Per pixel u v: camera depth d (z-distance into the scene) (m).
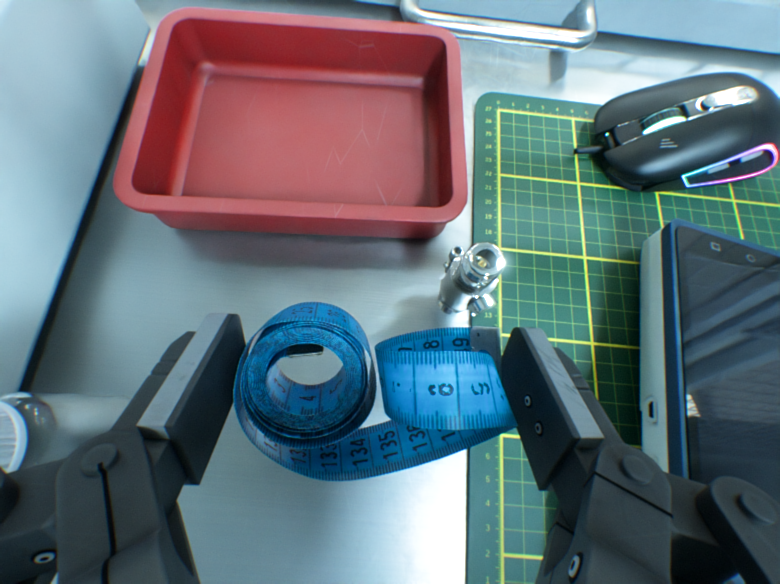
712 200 0.221
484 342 0.111
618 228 0.211
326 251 0.198
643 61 0.257
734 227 0.216
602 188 0.218
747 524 0.059
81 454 0.060
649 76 0.253
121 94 0.198
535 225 0.208
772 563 0.055
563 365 0.094
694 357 0.149
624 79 0.251
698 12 0.239
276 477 0.164
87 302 0.182
